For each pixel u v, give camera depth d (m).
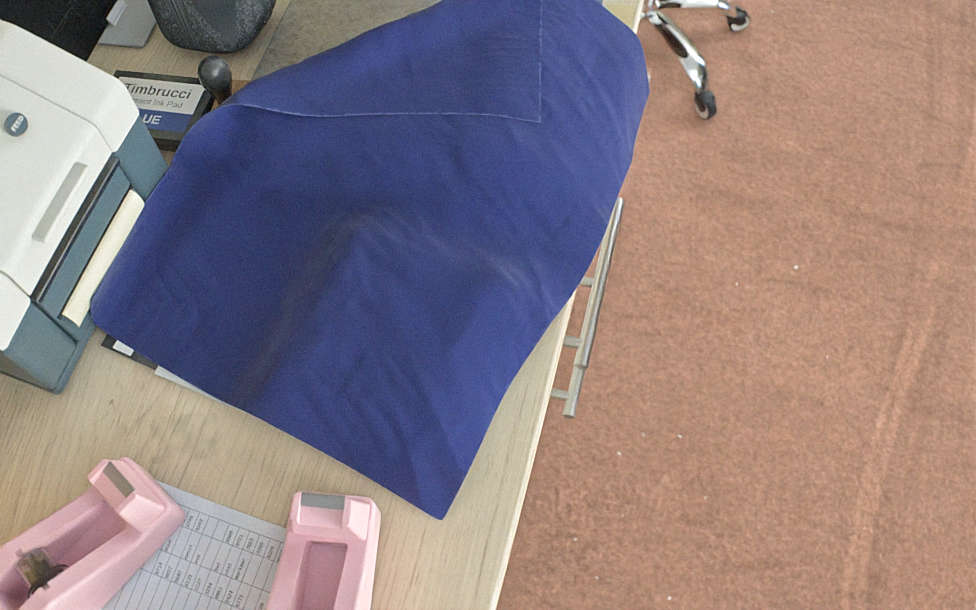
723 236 1.670
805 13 1.963
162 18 0.647
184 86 0.660
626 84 0.685
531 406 0.555
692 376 1.534
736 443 1.474
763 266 1.639
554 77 0.645
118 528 0.499
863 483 1.436
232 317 0.580
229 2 0.630
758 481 1.442
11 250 0.467
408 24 0.638
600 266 0.712
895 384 1.522
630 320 1.586
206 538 0.513
